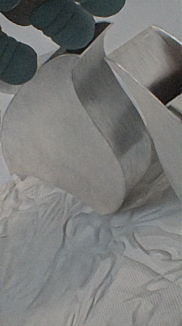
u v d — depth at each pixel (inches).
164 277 12.94
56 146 14.05
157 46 11.12
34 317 13.54
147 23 20.99
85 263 14.12
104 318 12.78
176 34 19.75
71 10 7.93
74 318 13.09
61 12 7.90
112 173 13.48
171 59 11.14
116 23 21.85
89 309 13.11
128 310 12.69
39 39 23.32
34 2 7.78
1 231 16.06
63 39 8.05
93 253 14.25
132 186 14.02
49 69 12.22
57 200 16.08
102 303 13.09
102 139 12.82
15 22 7.99
